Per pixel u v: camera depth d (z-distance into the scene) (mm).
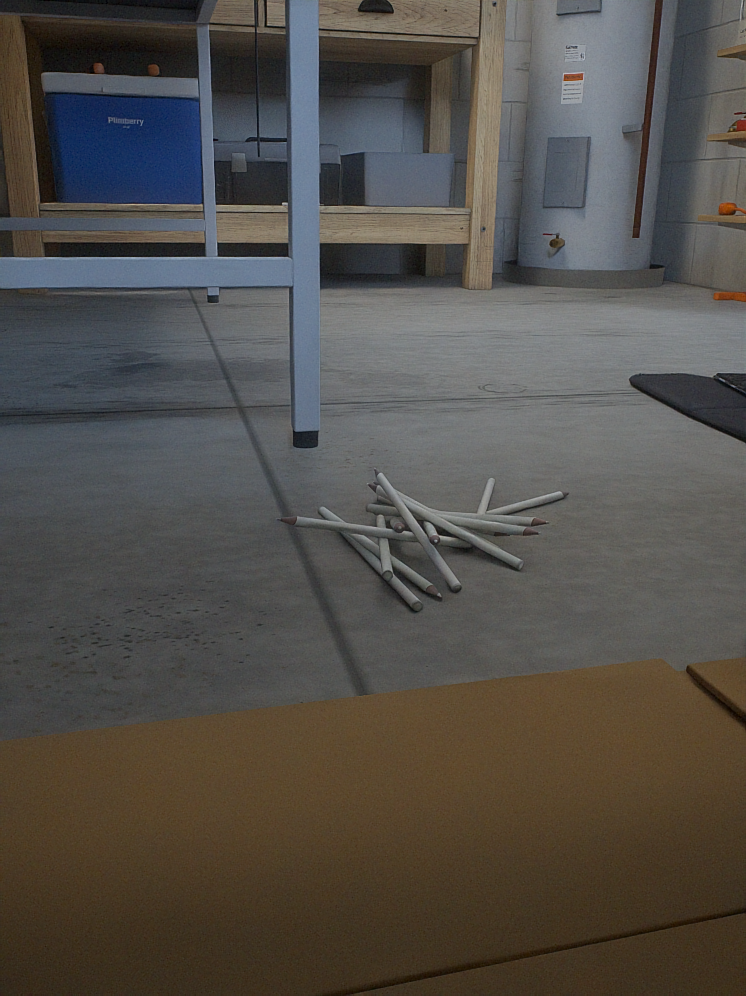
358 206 2857
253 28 2569
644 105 2911
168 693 546
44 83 2538
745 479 980
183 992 180
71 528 810
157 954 189
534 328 2083
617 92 2875
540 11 2946
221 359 1640
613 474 991
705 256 3099
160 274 978
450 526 773
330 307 2414
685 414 1272
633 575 727
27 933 194
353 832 226
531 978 184
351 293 2762
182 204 2726
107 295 2615
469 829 227
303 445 1074
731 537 811
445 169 2875
